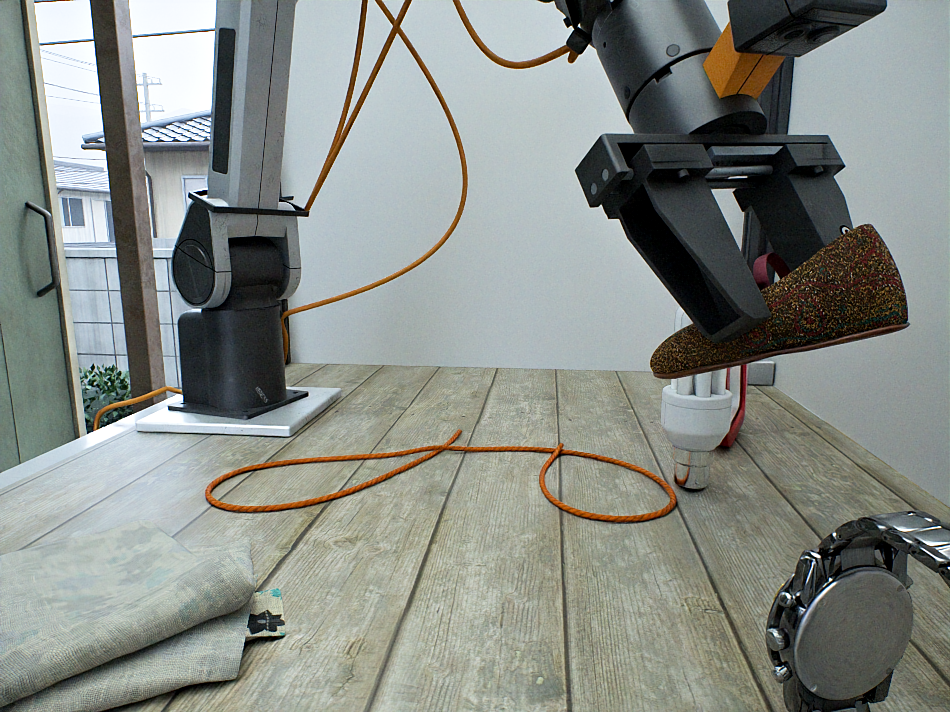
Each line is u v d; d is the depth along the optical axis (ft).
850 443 1.706
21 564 0.963
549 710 0.758
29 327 3.836
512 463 1.560
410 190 2.537
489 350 2.625
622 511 1.294
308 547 1.147
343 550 1.136
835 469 1.521
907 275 1.480
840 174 1.836
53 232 3.826
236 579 0.871
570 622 0.928
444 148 2.491
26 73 3.771
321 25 2.455
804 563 0.647
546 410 2.017
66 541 1.028
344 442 1.713
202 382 1.907
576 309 2.553
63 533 1.200
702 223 0.928
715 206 0.952
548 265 2.532
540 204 2.491
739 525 1.233
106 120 4.121
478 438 1.746
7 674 0.717
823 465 1.547
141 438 1.746
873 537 0.639
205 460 1.579
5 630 0.786
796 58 2.191
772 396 2.187
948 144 1.339
